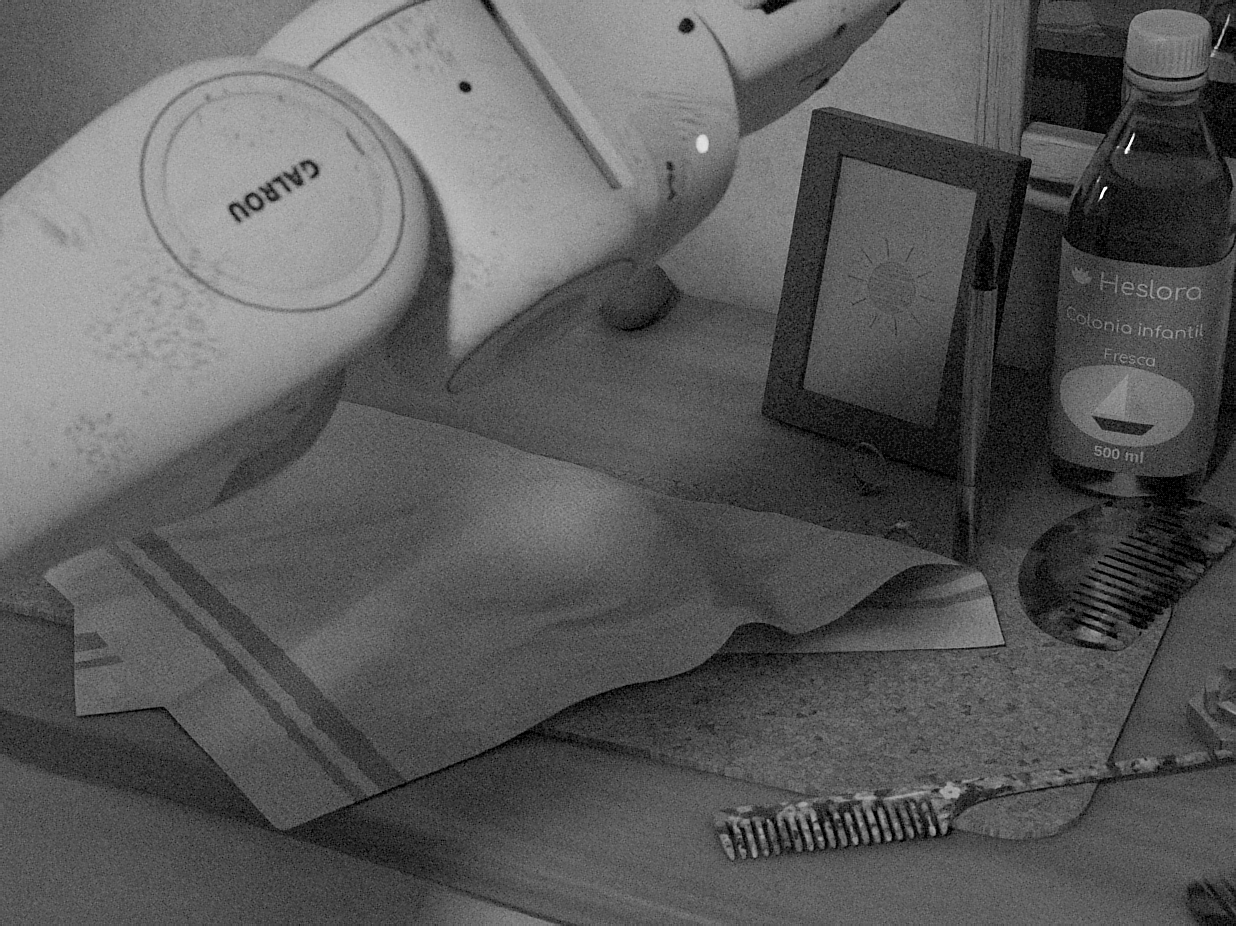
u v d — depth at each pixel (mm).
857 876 1085
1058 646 1208
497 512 1269
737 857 1094
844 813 1107
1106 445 1296
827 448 1351
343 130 746
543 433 1362
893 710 1169
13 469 696
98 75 1603
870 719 1163
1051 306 1413
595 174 794
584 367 1416
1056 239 1396
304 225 731
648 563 1232
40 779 1202
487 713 1165
